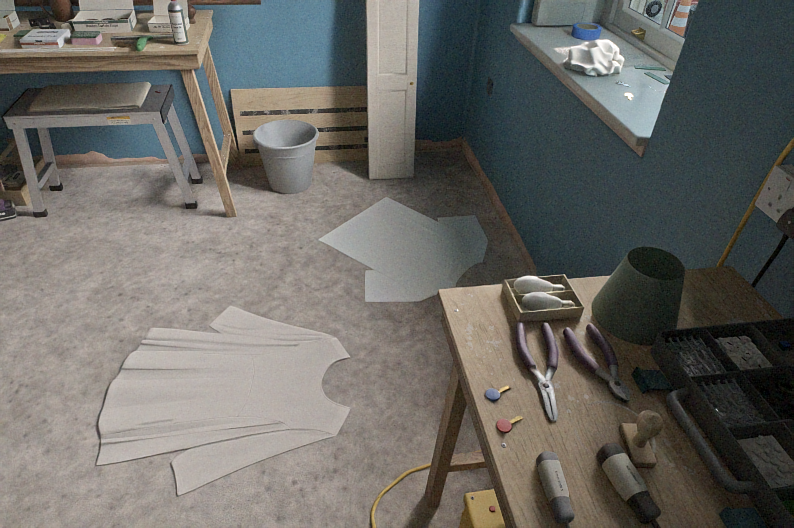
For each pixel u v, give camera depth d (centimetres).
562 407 81.2
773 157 105.9
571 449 75.8
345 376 185.4
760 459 73.4
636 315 89.7
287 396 177.4
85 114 223.8
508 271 231.6
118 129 278.1
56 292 213.3
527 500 69.9
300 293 217.0
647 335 90.6
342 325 204.0
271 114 282.4
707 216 124.6
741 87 112.4
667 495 71.0
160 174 284.9
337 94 282.4
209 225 251.0
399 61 258.9
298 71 273.6
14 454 159.5
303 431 167.8
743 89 111.9
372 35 250.6
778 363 85.3
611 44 178.5
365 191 277.9
